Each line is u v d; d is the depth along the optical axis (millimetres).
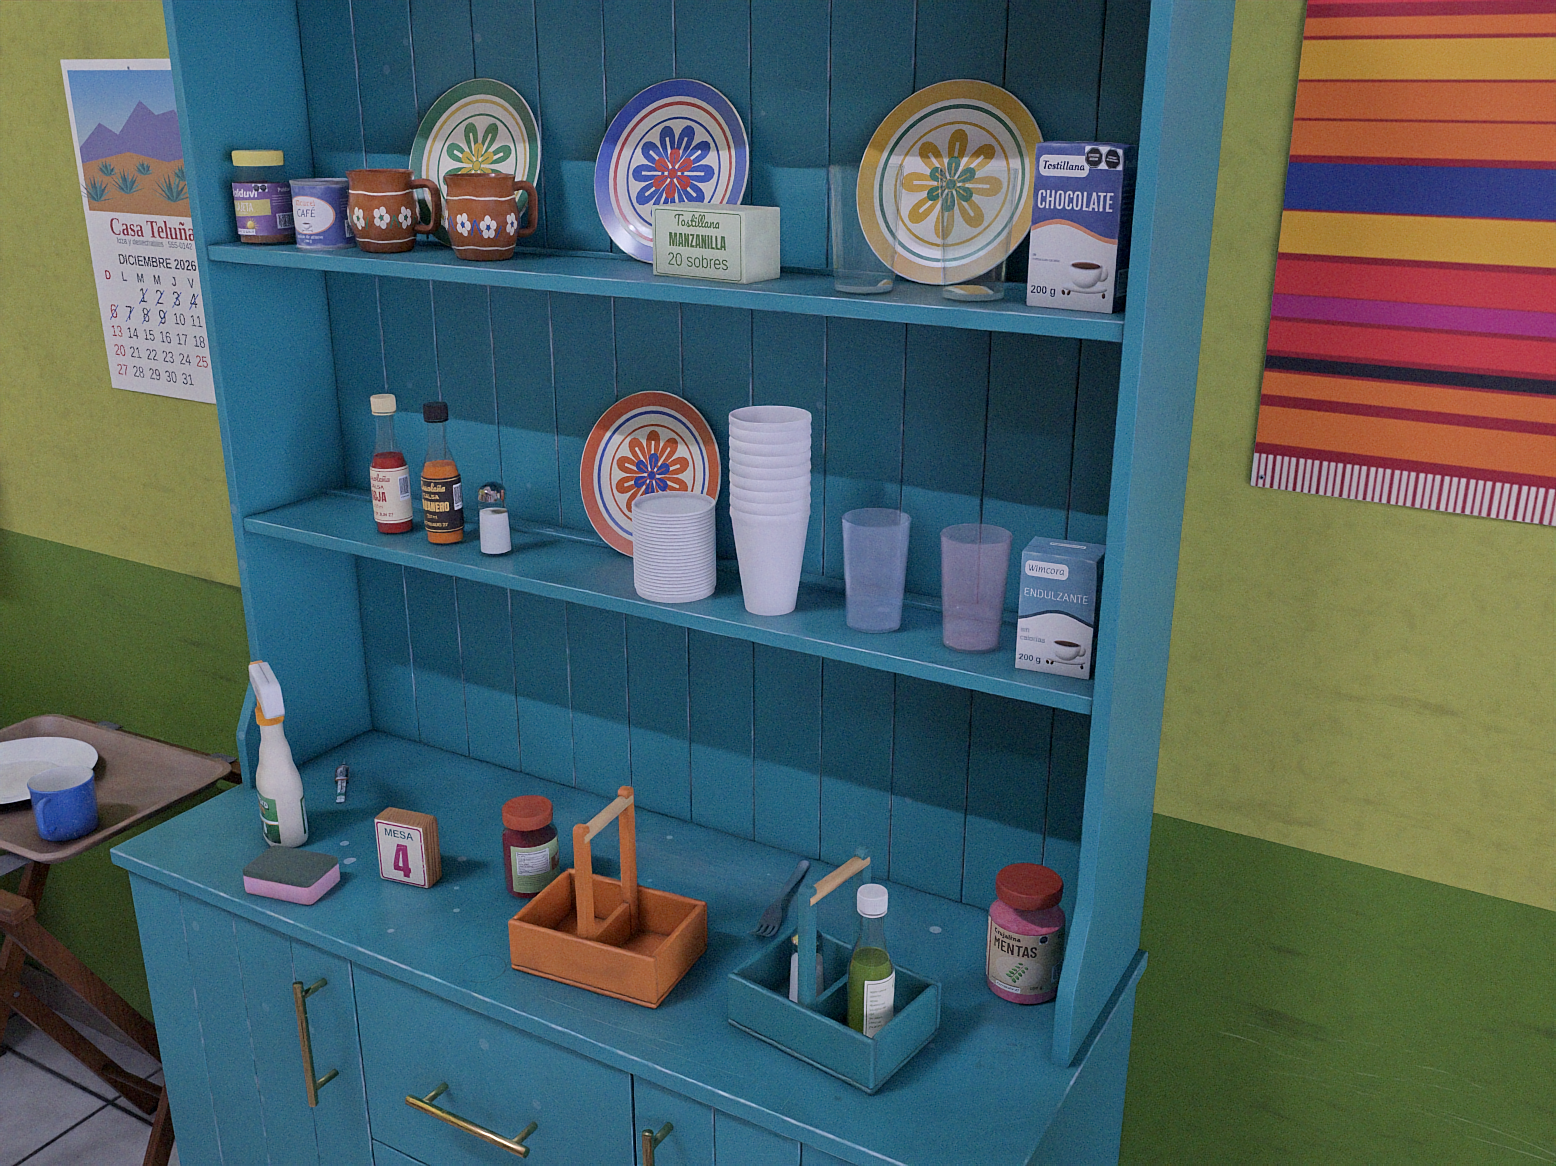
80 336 2230
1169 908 1561
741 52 1498
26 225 2216
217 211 1739
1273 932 1507
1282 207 1293
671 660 1793
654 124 1567
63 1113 2621
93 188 2105
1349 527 1346
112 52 2005
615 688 1855
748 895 1694
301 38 1798
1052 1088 1371
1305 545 1372
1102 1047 1512
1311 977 1500
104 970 2774
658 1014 1479
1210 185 1292
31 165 2167
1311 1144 1558
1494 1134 1450
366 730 2117
